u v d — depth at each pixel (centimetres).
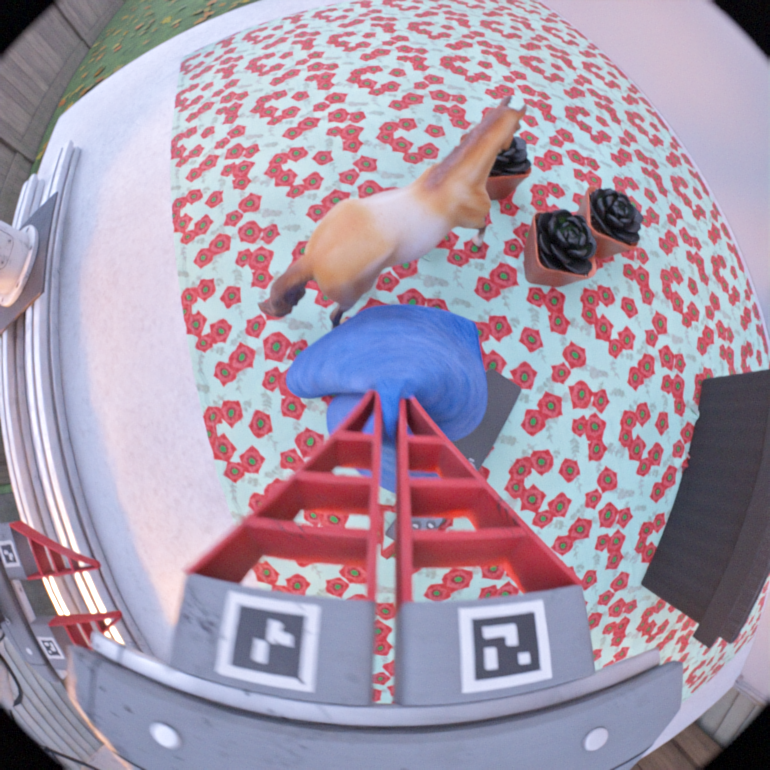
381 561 30.2
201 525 31.0
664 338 30.9
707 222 31.8
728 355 30.3
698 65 18.4
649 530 29.2
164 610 30.3
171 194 34.3
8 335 30.5
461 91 34.2
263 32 37.2
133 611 30.3
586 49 35.2
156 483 31.5
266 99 35.1
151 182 34.8
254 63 36.2
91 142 36.9
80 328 33.5
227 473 31.1
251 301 32.6
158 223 34.1
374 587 6.3
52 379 31.4
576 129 33.4
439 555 8.0
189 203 34.0
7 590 10.1
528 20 36.1
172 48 38.7
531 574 7.6
